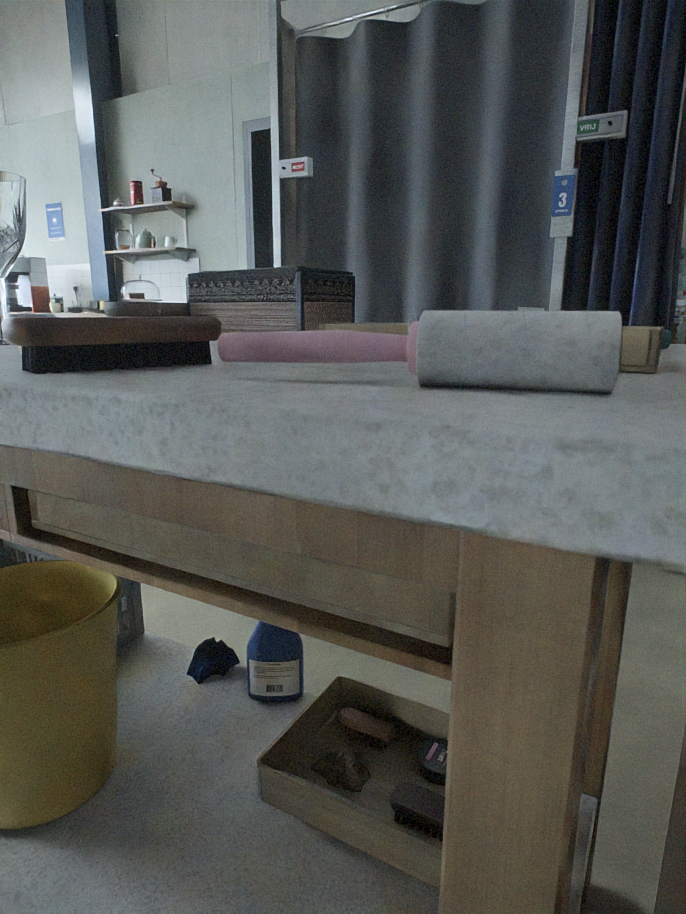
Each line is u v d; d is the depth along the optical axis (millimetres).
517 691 264
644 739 1299
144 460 295
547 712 259
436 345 308
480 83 2157
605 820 1091
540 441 197
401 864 748
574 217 2007
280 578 413
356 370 414
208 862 764
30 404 332
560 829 268
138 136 4335
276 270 824
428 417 231
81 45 4215
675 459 178
